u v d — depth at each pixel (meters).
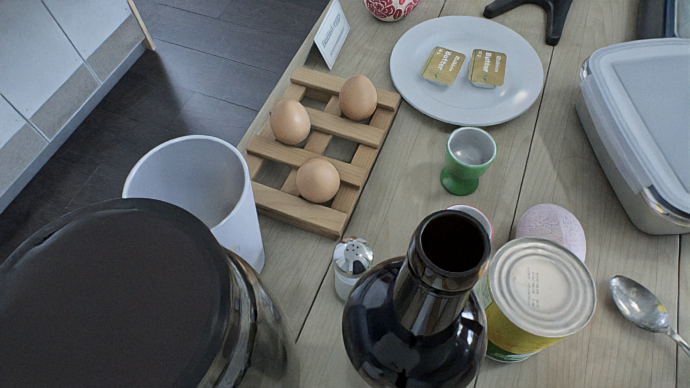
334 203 0.448
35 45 1.264
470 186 0.471
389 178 0.487
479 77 0.533
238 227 0.319
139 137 1.512
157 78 1.652
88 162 1.463
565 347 0.393
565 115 0.527
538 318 0.309
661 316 0.396
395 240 0.449
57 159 1.472
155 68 1.679
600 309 0.410
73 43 1.377
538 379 0.381
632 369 0.383
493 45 0.576
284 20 1.803
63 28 1.329
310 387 0.381
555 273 0.326
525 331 0.305
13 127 1.279
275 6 1.849
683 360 0.386
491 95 0.536
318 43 0.544
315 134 0.493
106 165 1.456
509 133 0.515
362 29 0.612
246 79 1.640
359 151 0.480
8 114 1.253
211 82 1.636
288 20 1.802
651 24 0.553
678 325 0.401
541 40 0.593
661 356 0.388
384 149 0.507
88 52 1.439
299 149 0.473
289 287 0.427
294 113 0.446
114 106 1.586
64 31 1.336
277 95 0.553
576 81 0.554
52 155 1.481
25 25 1.219
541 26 0.607
